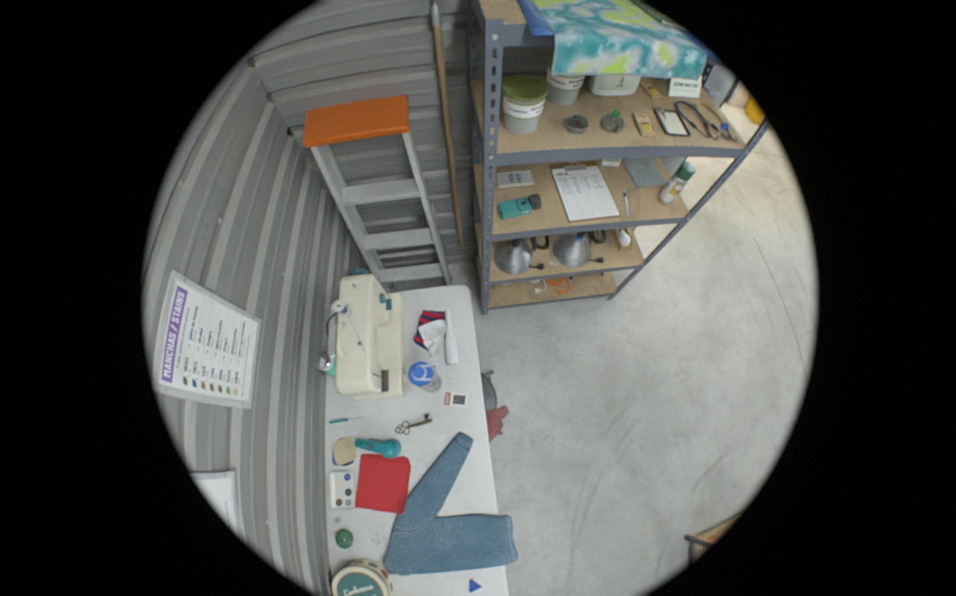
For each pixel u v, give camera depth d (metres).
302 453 0.903
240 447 0.637
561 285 1.935
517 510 1.538
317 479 0.953
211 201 0.632
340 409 1.059
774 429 1.644
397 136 1.135
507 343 1.908
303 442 0.918
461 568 0.839
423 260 2.050
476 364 1.123
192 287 0.555
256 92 0.799
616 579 1.370
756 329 1.925
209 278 0.633
